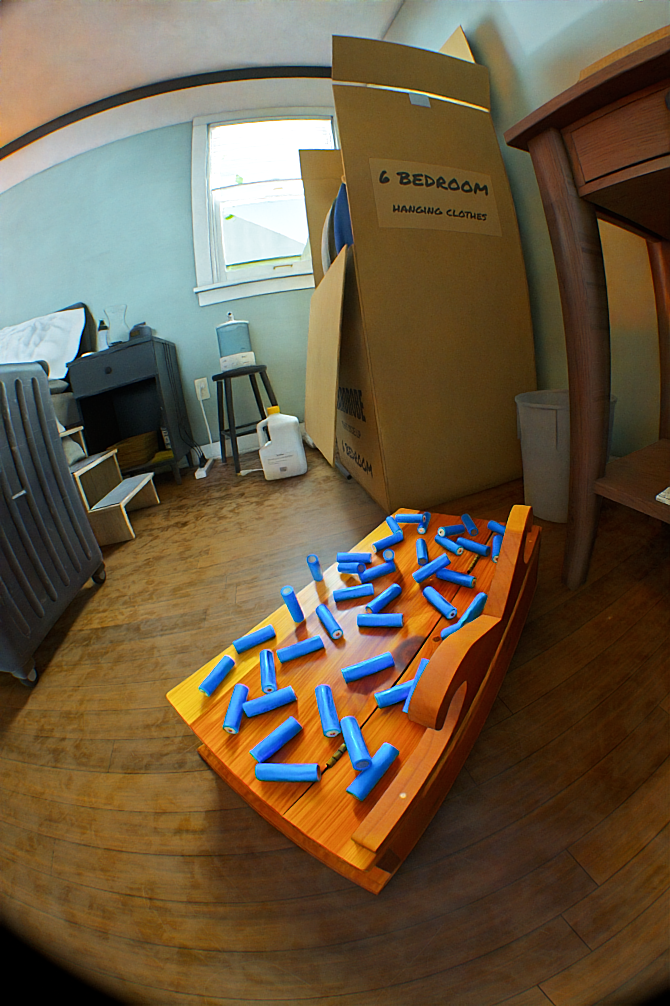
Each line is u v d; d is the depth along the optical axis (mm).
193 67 821
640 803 144
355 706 239
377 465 839
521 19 356
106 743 245
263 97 1174
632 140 191
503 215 742
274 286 1627
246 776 170
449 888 123
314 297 1059
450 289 747
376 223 648
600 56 292
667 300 439
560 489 660
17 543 356
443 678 170
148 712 315
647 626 360
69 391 1274
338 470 1269
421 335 751
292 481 1216
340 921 94
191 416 1653
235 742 200
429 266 715
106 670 374
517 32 405
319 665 288
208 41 663
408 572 422
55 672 337
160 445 1591
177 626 502
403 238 677
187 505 1106
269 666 273
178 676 389
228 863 140
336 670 280
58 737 220
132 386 1352
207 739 199
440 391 802
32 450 437
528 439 693
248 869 138
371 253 664
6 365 365
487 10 403
